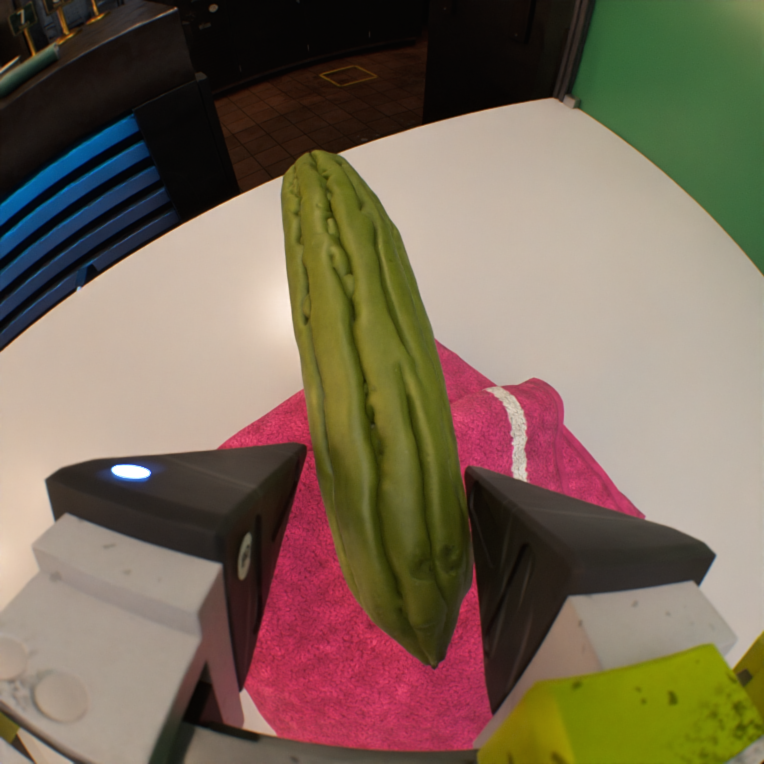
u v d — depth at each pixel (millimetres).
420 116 1952
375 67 2289
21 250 582
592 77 416
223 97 2166
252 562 56
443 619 74
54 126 343
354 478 82
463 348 297
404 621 75
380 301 97
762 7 103
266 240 346
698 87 283
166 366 293
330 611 176
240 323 308
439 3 923
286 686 157
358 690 155
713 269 341
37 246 592
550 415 223
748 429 261
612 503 227
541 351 296
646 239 353
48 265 643
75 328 312
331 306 96
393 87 2127
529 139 423
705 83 270
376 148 405
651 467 254
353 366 90
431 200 366
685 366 289
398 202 364
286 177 140
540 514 59
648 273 333
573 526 53
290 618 171
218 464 64
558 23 680
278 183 381
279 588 174
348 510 81
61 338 308
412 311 99
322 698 154
